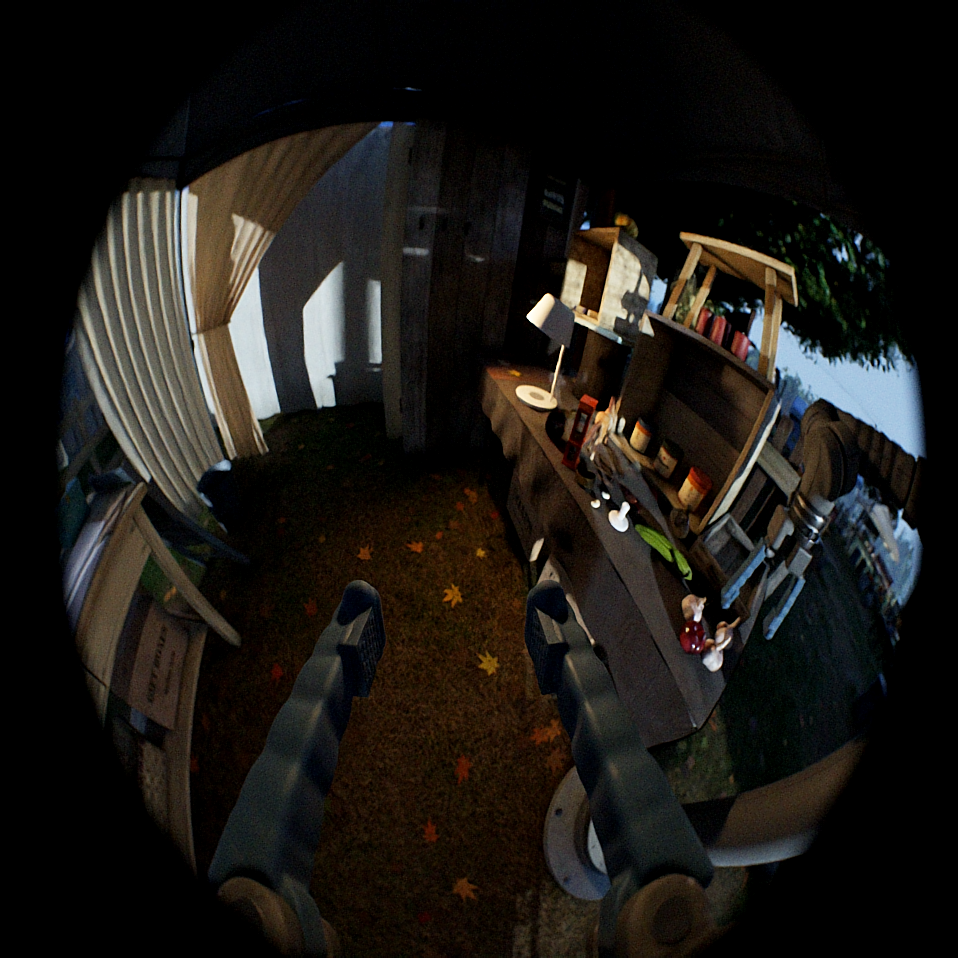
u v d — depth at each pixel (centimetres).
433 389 152.4
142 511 20.4
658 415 89.2
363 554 112.8
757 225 91.4
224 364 93.2
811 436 12.2
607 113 59.2
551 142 88.5
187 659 32.3
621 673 40.8
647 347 71.7
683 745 59.4
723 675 27.6
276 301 133.3
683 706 25.9
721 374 58.1
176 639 30.3
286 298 136.4
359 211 125.2
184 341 60.3
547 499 72.1
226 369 95.6
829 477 9.0
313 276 138.3
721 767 44.4
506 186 95.3
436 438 172.9
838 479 7.8
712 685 26.8
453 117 71.0
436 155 76.9
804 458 14.4
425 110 62.6
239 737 36.6
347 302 162.4
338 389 198.9
